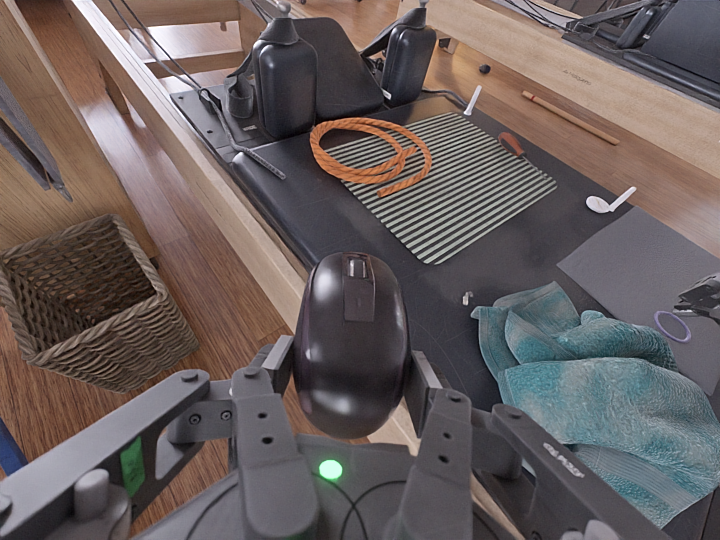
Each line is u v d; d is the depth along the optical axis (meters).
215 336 0.822
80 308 0.735
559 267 0.447
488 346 0.346
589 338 0.305
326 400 0.120
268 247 0.455
